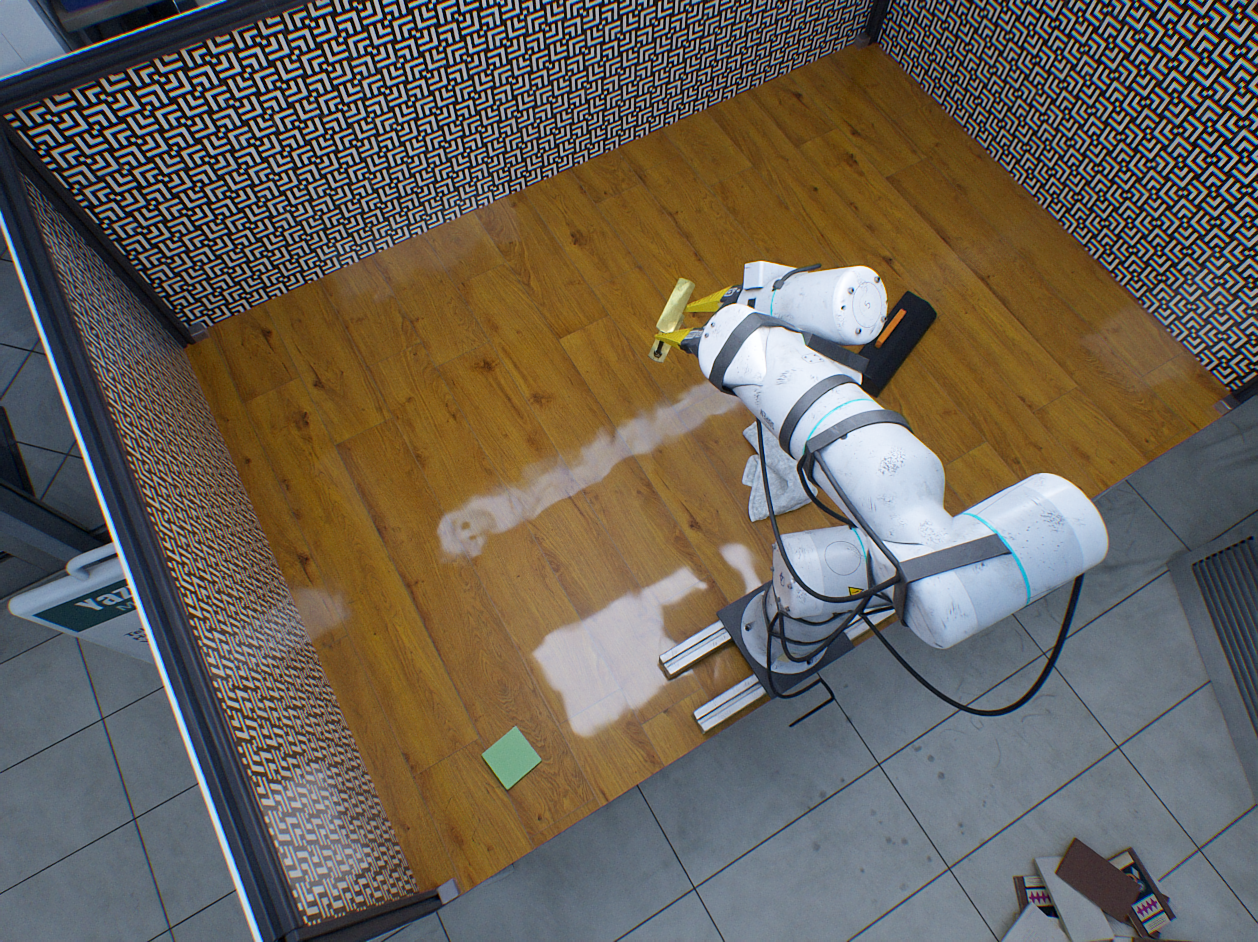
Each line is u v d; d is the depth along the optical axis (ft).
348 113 5.062
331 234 5.771
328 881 3.240
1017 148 6.294
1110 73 5.357
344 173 5.409
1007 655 7.671
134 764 7.256
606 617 5.028
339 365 5.747
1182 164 5.223
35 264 3.527
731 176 6.457
